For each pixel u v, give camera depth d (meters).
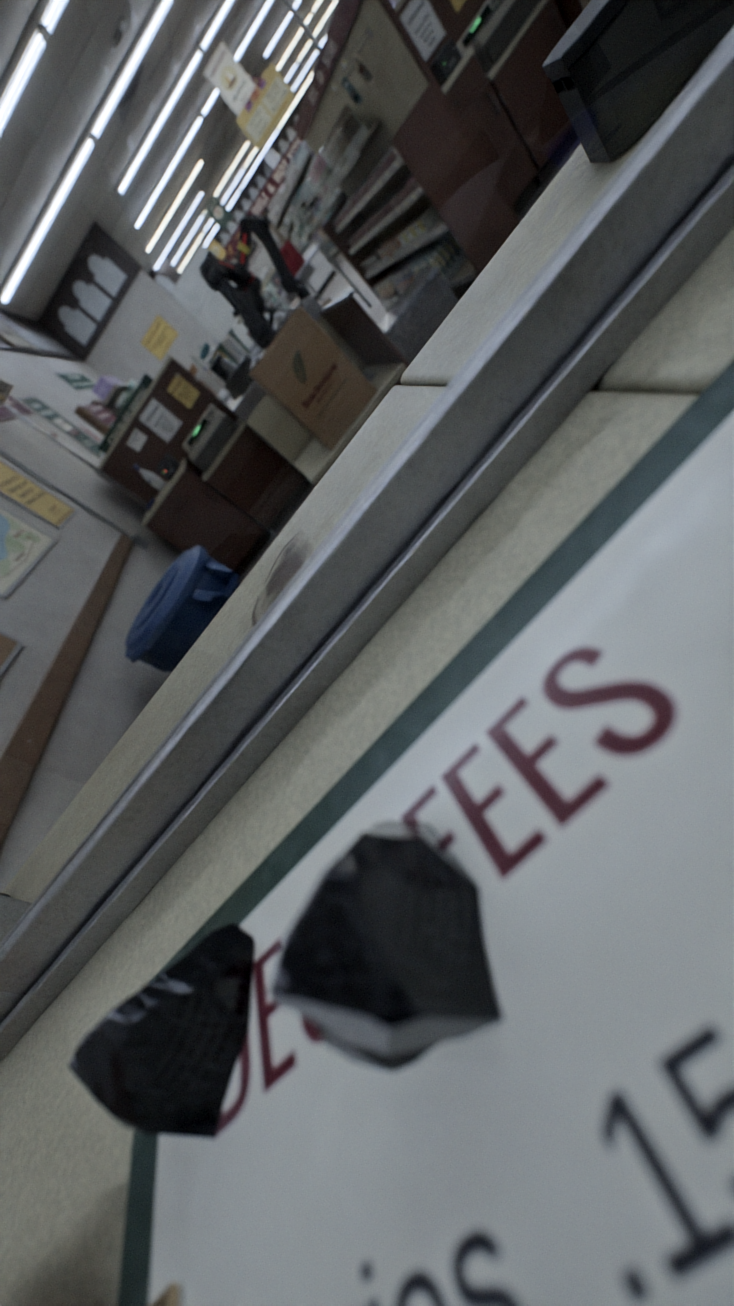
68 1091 0.199
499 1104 0.087
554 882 0.099
